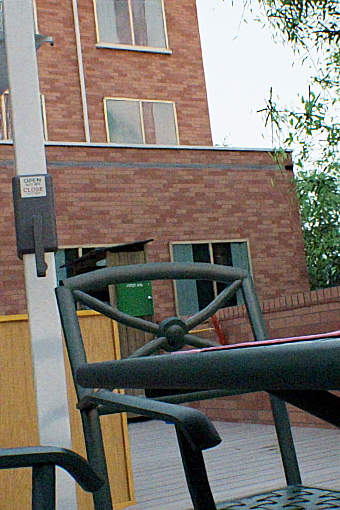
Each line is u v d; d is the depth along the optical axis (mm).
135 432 7058
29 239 1848
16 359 2489
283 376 468
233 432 6206
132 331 8184
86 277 1517
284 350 472
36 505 707
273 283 15352
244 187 15403
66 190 13611
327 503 1374
